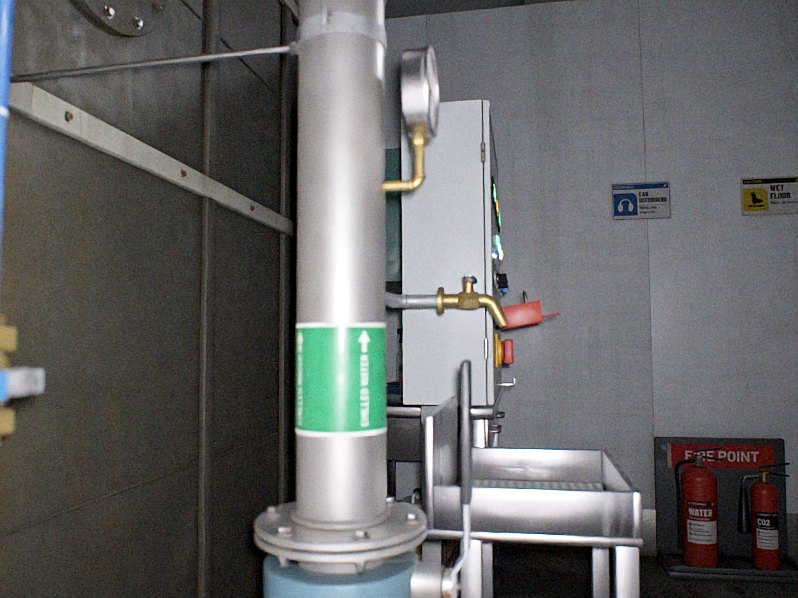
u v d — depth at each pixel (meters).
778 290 3.185
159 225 1.380
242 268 1.794
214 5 1.606
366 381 0.735
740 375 3.194
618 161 3.379
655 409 3.263
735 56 3.296
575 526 0.870
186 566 1.460
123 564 1.228
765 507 2.907
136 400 1.285
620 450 3.283
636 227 3.339
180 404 1.452
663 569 3.031
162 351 1.383
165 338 1.396
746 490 2.973
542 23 3.504
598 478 1.197
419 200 1.423
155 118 1.370
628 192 3.354
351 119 0.748
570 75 3.457
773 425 3.149
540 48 3.498
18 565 0.967
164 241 1.399
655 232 3.319
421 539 0.729
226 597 1.652
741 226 3.238
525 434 3.382
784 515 3.054
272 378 1.995
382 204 0.777
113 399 1.212
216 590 1.599
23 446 0.985
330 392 0.723
